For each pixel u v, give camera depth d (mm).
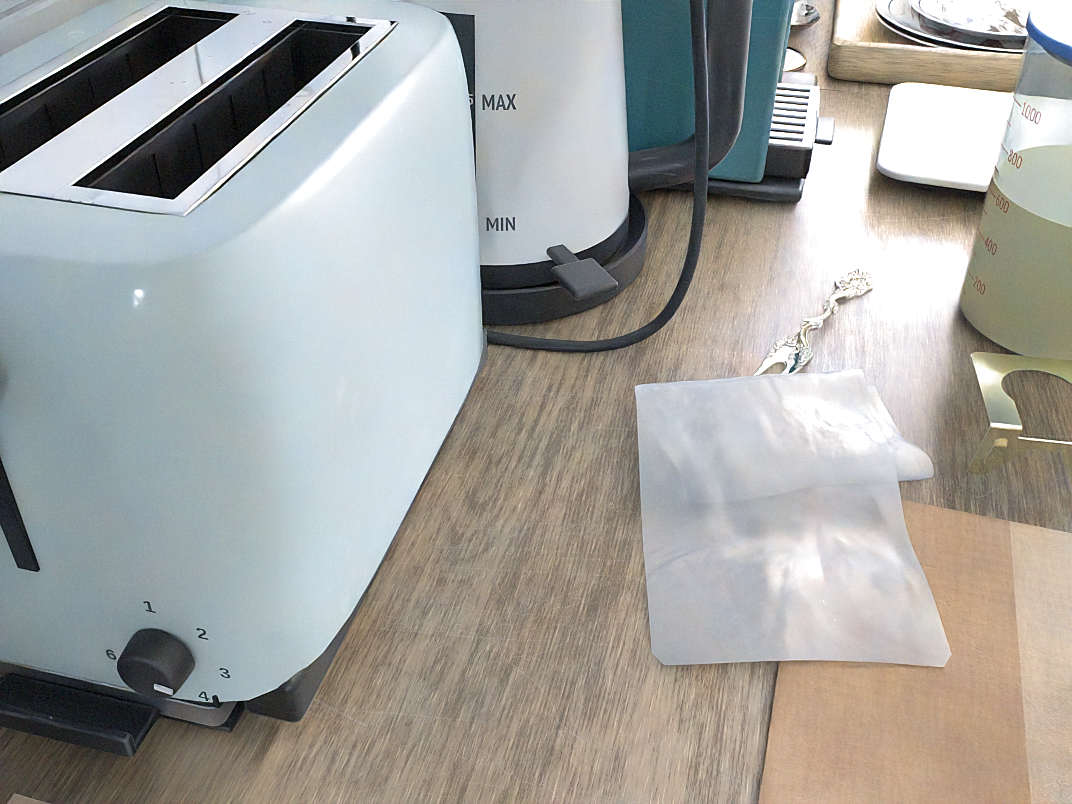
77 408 290
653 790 361
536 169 550
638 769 368
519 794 360
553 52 523
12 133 360
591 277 549
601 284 544
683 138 683
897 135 749
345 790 361
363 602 427
